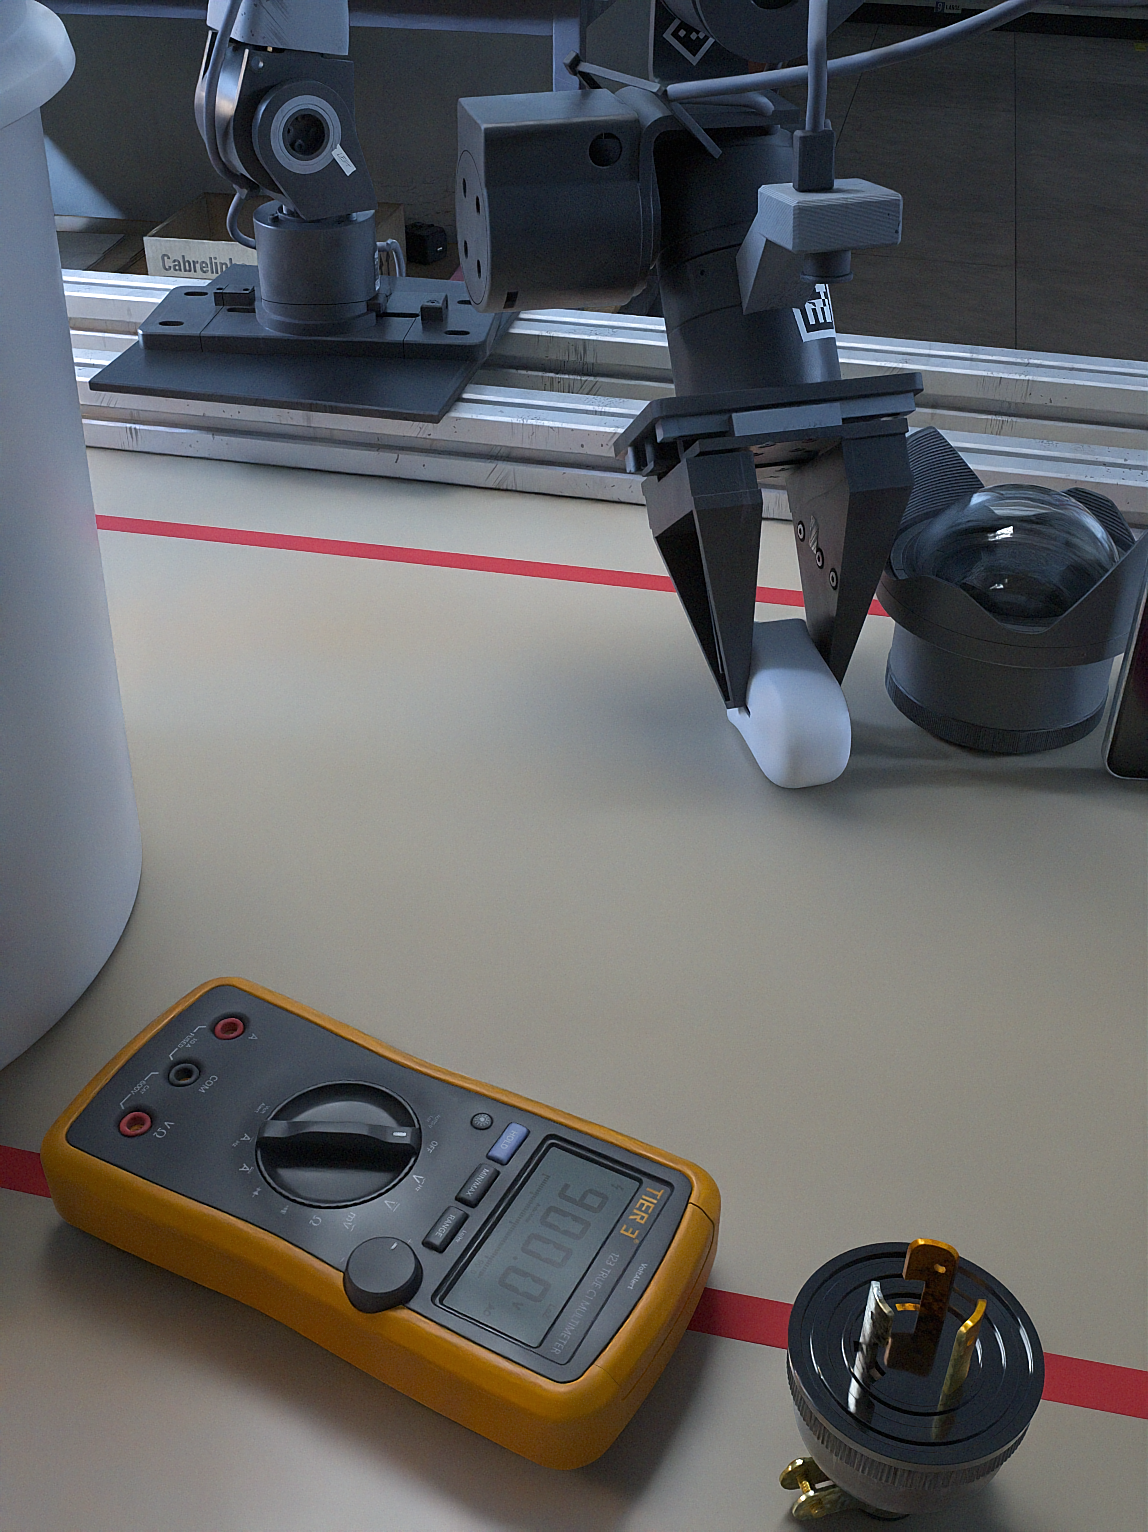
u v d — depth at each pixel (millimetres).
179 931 539
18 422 411
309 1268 386
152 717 644
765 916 547
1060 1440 388
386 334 837
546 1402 358
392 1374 382
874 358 856
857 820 591
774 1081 485
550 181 545
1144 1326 415
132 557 754
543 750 627
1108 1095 481
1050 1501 375
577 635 698
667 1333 383
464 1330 372
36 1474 379
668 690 662
